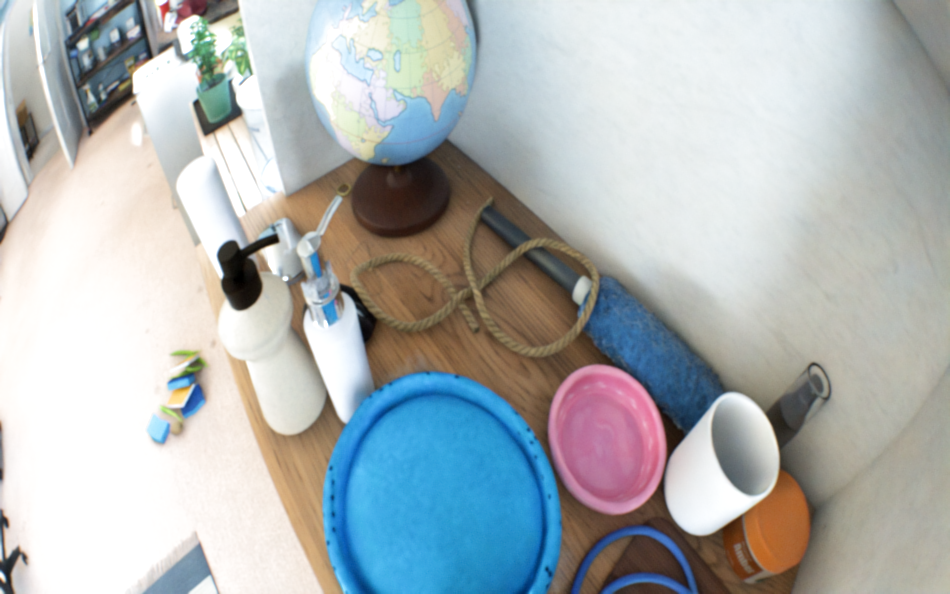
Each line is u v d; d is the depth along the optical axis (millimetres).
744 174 287
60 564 746
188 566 906
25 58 1782
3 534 547
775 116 243
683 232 366
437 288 464
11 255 1572
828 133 207
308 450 351
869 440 240
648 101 338
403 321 437
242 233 347
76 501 905
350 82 338
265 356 279
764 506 274
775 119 244
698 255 361
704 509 276
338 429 365
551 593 295
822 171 224
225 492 1053
